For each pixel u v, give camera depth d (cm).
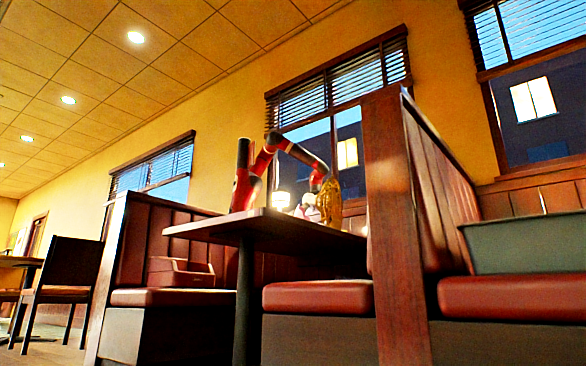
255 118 336.4
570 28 176.4
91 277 288.5
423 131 120.2
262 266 274.5
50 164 655.6
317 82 290.9
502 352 70.8
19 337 314.8
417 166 98.3
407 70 237.4
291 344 104.0
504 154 187.0
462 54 216.2
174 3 296.8
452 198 127.1
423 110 222.7
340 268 228.7
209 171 362.2
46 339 317.0
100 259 296.7
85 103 449.7
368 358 88.0
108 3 297.2
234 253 267.3
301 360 100.3
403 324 84.5
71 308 306.2
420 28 241.9
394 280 88.9
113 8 303.3
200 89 418.5
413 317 83.4
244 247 165.6
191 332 178.3
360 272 218.7
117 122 498.0
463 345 75.5
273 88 320.5
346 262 222.9
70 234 577.4
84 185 600.7
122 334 167.7
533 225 76.5
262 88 342.8
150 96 433.5
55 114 477.0
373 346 88.1
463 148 199.6
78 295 284.7
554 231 74.0
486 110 199.6
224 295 198.2
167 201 230.3
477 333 74.5
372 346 88.2
